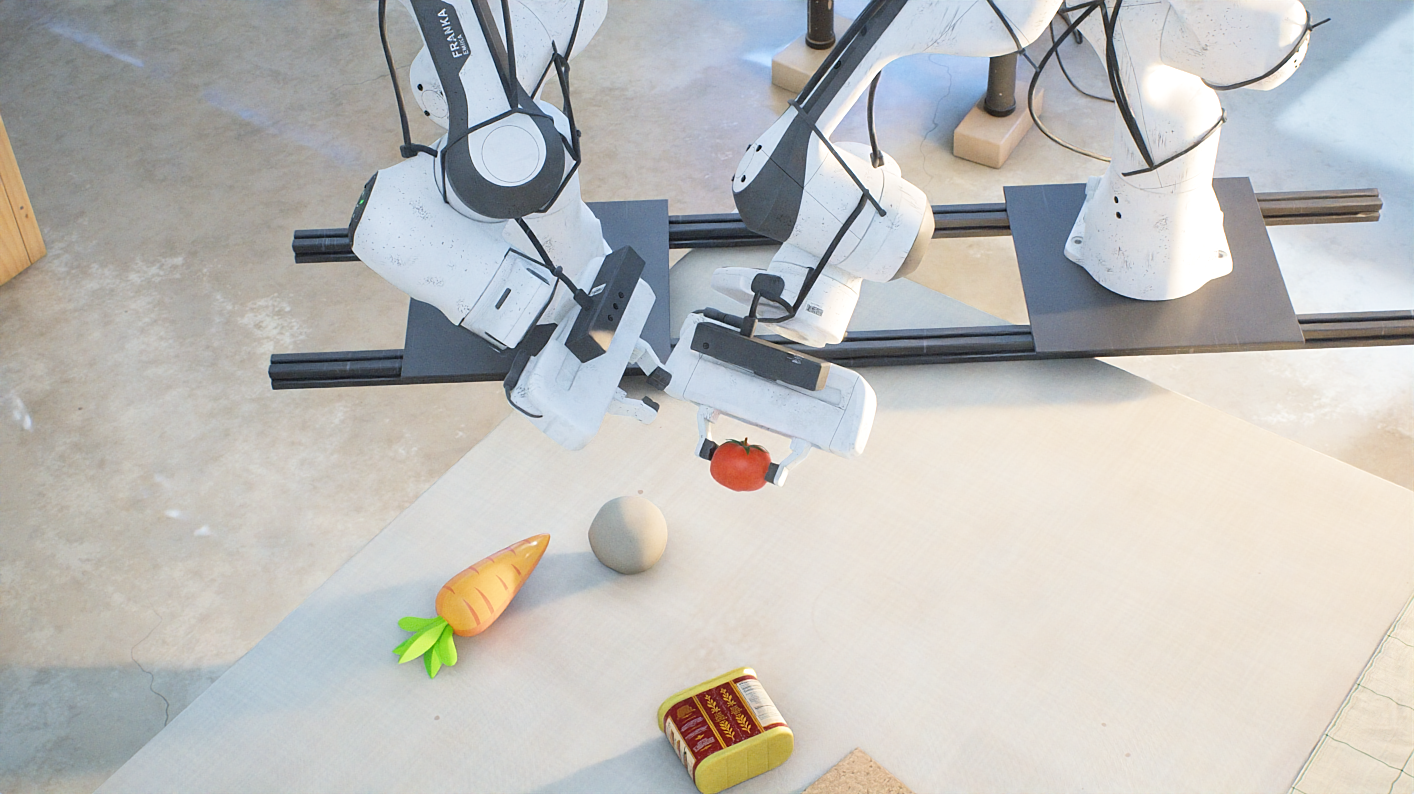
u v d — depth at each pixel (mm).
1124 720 1953
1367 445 3313
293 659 2029
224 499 3288
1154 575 2080
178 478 3324
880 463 2201
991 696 1977
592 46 4160
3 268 3661
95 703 3003
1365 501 2145
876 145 1839
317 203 3821
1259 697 1968
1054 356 2303
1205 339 2273
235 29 4234
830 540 2124
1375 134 3893
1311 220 2459
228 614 3118
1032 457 2202
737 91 4039
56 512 3277
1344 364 3448
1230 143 3884
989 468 2191
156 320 3599
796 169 1786
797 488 2177
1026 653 2013
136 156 3936
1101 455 2201
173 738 1964
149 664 3052
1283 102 3971
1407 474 3266
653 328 2307
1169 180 2220
